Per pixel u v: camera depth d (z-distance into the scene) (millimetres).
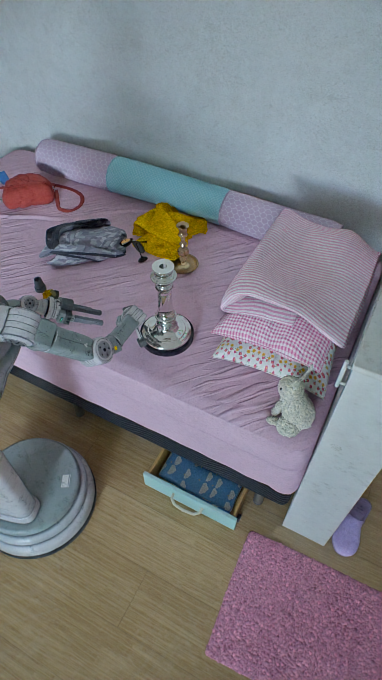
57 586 1592
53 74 2013
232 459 1528
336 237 1509
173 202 1952
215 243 1888
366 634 1501
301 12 1428
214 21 1562
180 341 1509
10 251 1853
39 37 1919
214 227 1949
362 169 1675
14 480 1378
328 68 1500
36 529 1541
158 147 2022
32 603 1559
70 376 1674
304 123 1657
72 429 1975
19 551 1586
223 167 1939
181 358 1515
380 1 1321
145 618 1532
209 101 1767
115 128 2058
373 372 938
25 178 2014
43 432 1966
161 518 1739
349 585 1592
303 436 1335
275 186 1887
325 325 1281
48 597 1571
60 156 2083
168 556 1654
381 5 1326
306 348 1300
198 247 1874
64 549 1668
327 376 1410
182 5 1574
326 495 1403
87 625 1519
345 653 1465
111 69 1866
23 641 1491
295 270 1432
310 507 1510
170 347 1497
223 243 1888
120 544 1680
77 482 1643
